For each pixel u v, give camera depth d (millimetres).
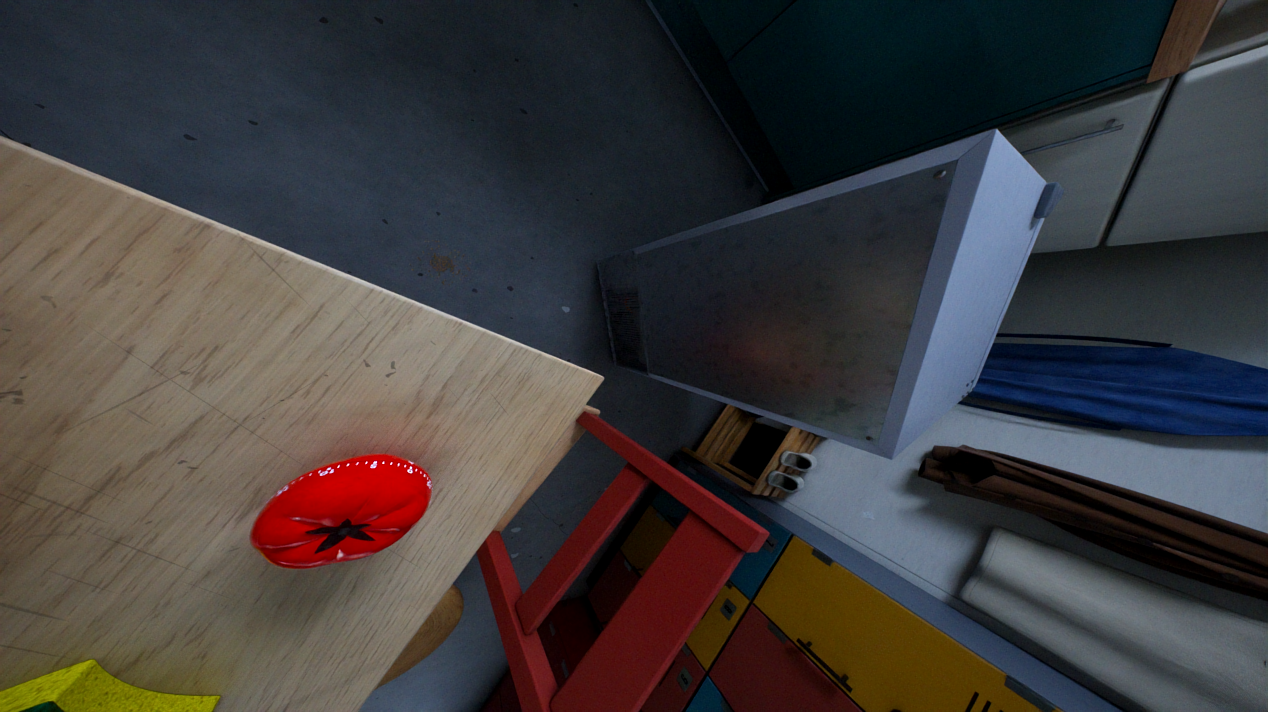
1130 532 647
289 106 541
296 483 132
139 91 462
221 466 139
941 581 874
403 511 145
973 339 462
